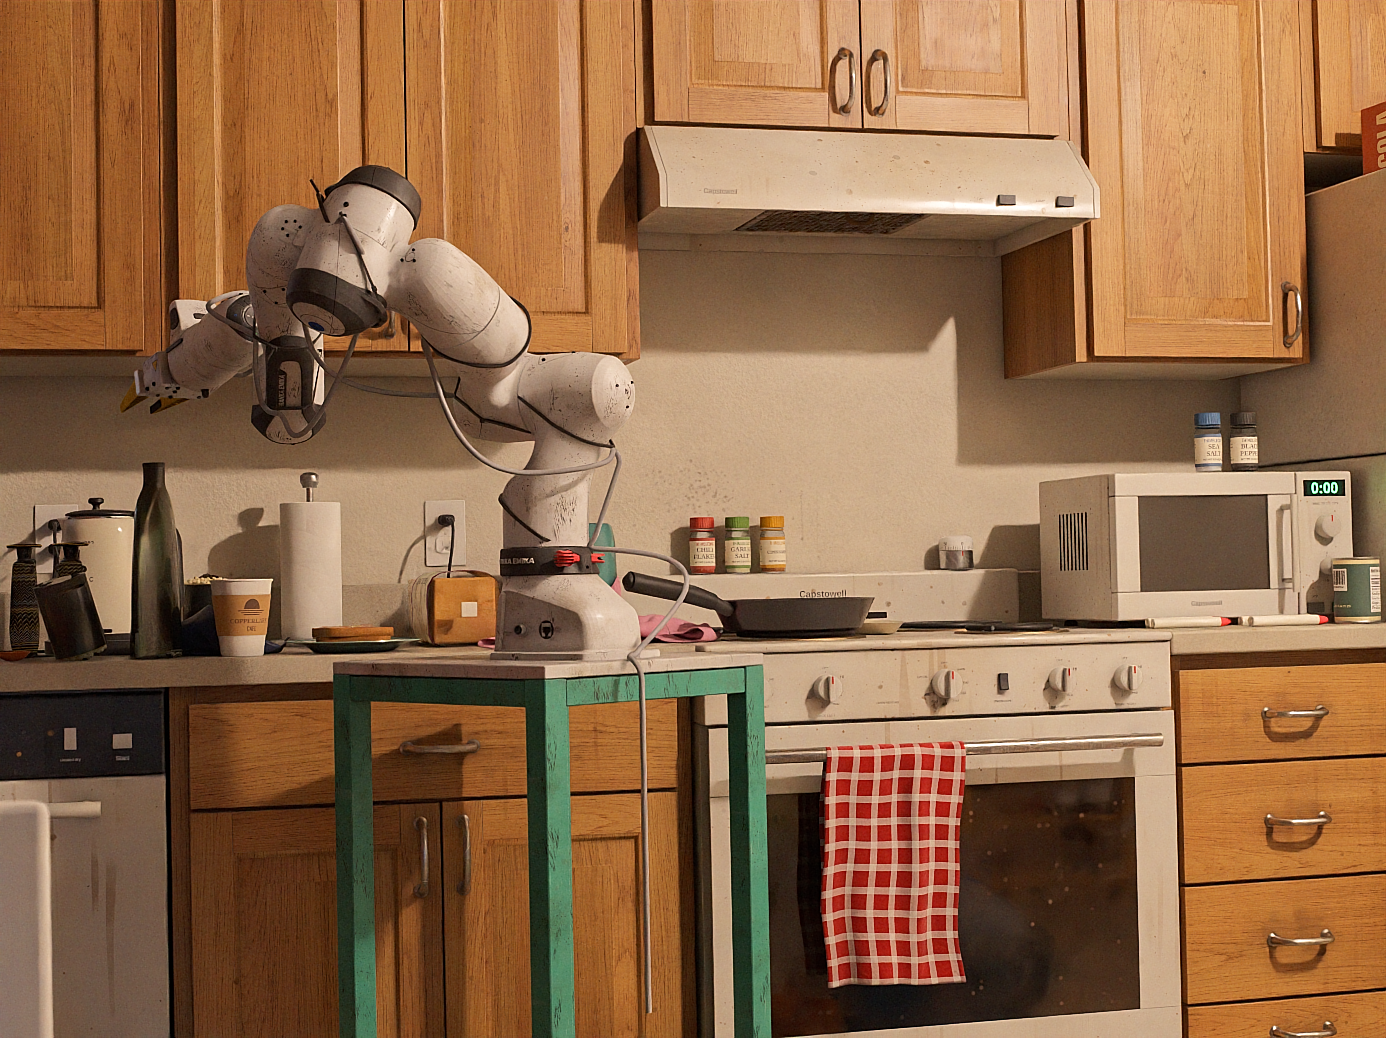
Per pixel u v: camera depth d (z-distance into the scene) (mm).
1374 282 3596
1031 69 3636
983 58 3615
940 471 3928
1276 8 3759
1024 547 3965
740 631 3291
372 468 3664
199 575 3585
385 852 3048
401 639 3200
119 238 3244
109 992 2943
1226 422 4079
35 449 3524
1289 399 3869
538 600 2650
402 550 3673
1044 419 3984
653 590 3175
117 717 2955
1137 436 4031
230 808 3007
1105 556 3562
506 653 2646
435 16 3378
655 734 3146
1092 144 3660
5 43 3212
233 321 2783
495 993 3081
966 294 3952
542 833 2450
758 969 2701
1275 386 3916
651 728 3145
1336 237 3709
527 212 3407
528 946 3089
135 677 2940
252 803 2995
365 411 3665
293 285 2493
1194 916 3357
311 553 3480
